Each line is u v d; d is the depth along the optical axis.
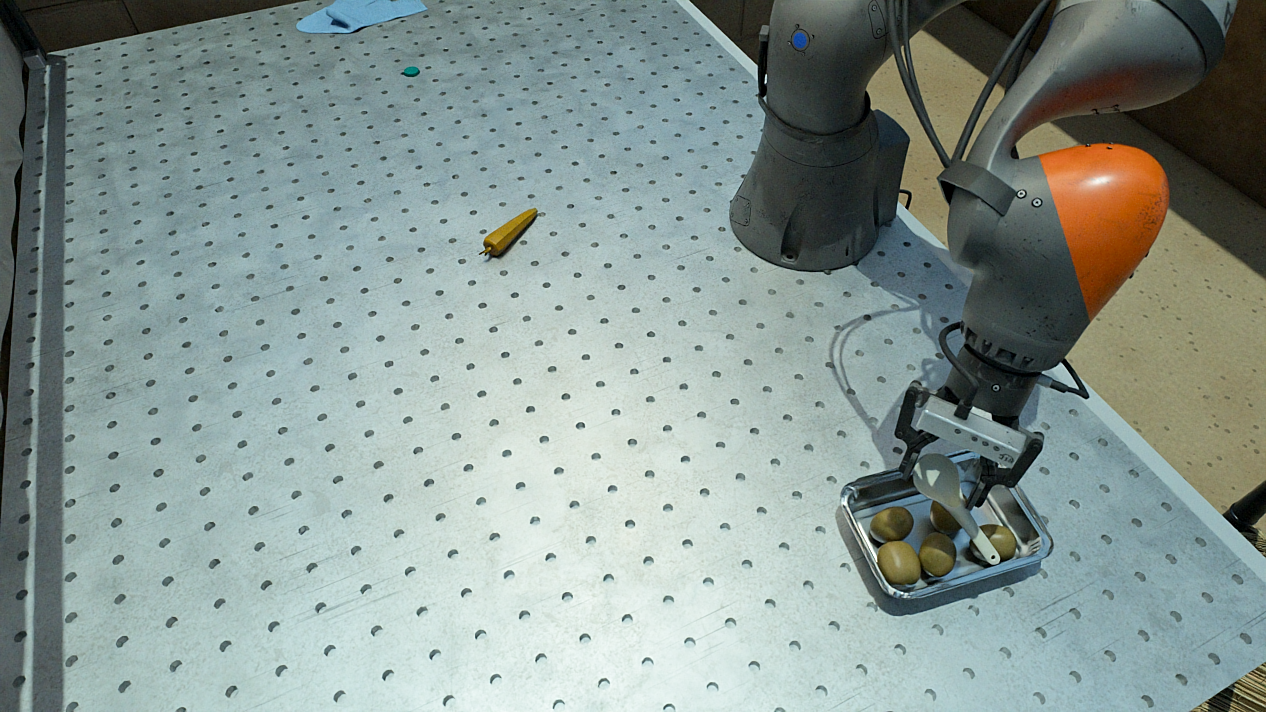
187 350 1.102
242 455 0.993
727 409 1.047
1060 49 0.664
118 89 1.522
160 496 0.954
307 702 0.804
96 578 0.886
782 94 1.039
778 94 1.047
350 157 1.389
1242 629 0.862
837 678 0.825
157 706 0.799
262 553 0.908
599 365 1.093
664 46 1.642
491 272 1.207
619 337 1.126
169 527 0.928
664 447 1.007
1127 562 0.912
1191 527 0.941
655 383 1.073
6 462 0.982
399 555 0.909
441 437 1.014
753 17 2.473
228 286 1.183
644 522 0.939
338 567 0.898
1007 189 0.661
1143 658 0.841
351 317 1.145
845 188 1.140
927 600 0.881
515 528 0.932
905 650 0.846
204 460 1.001
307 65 1.582
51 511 0.939
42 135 1.424
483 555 0.910
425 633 0.851
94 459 0.986
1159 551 0.921
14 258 1.344
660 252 1.240
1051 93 0.668
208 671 0.822
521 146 1.414
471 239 1.255
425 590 0.882
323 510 0.945
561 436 1.017
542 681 0.820
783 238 1.200
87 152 1.392
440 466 0.986
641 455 0.999
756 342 1.122
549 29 1.682
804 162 1.111
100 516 0.936
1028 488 0.974
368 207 1.303
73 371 1.076
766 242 1.214
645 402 1.053
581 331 1.132
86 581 0.883
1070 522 0.944
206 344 1.109
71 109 1.478
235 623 0.855
